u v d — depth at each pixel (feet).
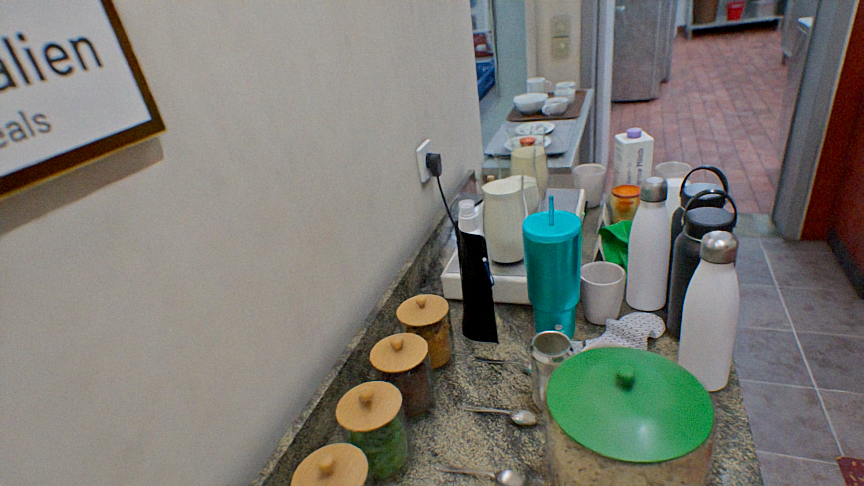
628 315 3.395
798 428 6.090
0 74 1.406
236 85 2.261
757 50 21.189
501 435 2.713
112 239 1.761
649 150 4.402
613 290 3.185
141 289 1.868
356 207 3.272
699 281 2.567
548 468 2.518
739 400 2.738
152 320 1.916
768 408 6.362
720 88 17.603
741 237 9.641
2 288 1.478
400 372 2.880
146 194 1.871
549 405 2.092
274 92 2.494
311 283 2.839
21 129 1.453
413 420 2.873
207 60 2.110
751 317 7.761
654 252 3.199
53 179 1.586
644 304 3.394
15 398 1.523
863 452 5.764
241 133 2.296
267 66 2.443
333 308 3.065
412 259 3.861
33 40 1.475
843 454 5.766
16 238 1.504
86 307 1.692
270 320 2.529
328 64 2.920
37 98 1.487
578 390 2.085
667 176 4.436
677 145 13.851
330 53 2.936
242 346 2.357
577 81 9.084
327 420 2.809
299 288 2.738
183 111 2.007
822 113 8.308
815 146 8.554
